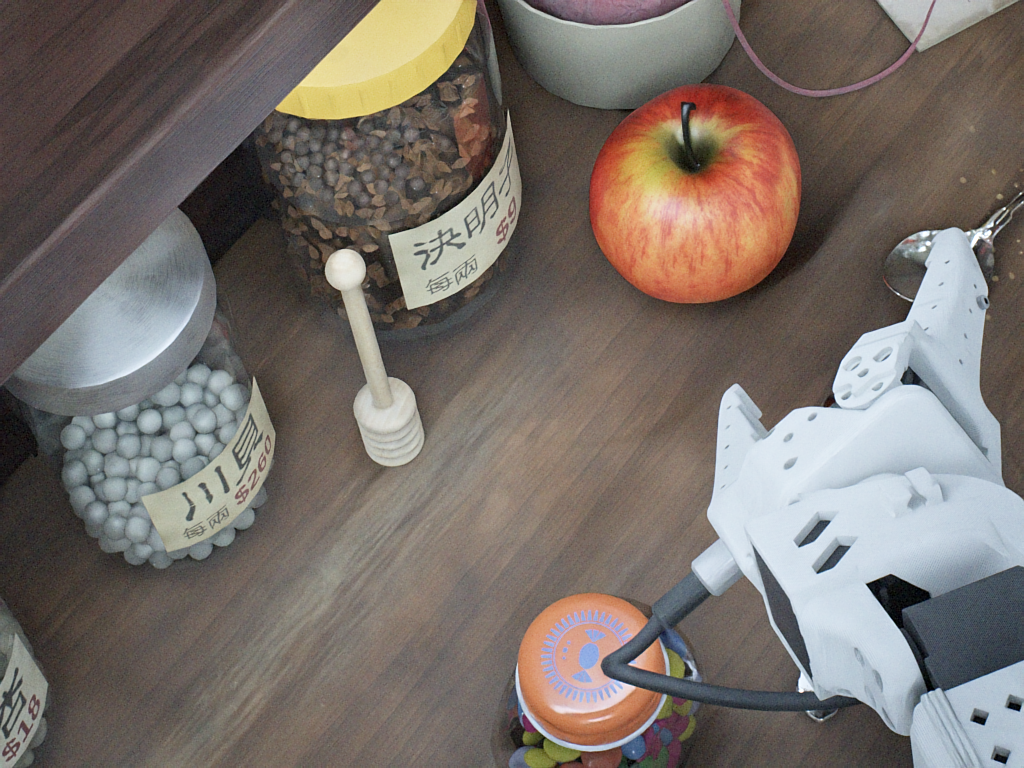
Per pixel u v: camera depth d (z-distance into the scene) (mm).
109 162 419
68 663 774
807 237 843
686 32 853
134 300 705
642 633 624
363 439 804
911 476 582
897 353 614
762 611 761
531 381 820
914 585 570
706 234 785
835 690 560
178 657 772
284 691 761
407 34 723
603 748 687
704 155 800
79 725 761
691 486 790
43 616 785
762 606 762
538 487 795
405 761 743
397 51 719
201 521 760
